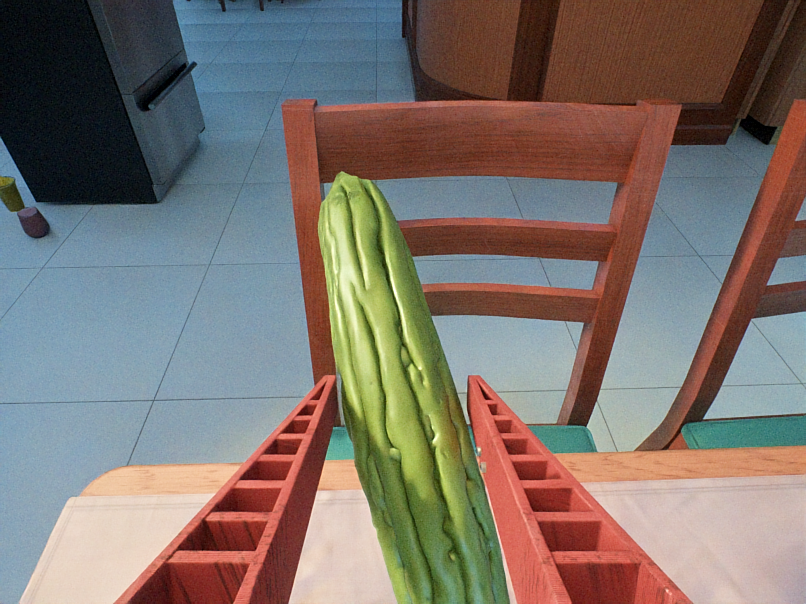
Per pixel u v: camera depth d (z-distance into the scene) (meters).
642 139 0.514
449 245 0.606
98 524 0.331
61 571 0.309
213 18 4.564
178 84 2.033
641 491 0.349
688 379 0.728
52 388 1.355
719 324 0.657
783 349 1.467
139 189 2.016
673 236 1.909
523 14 2.142
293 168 0.528
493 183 2.219
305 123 0.503
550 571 0.074
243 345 1.477
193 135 2.300
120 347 1.470
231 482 0.098
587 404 0.716
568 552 0.078
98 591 0.301
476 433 0.141
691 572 0.309
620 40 2.202
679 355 1.449
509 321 1.555
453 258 1.801
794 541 0.323
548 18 2.141
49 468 1.176
